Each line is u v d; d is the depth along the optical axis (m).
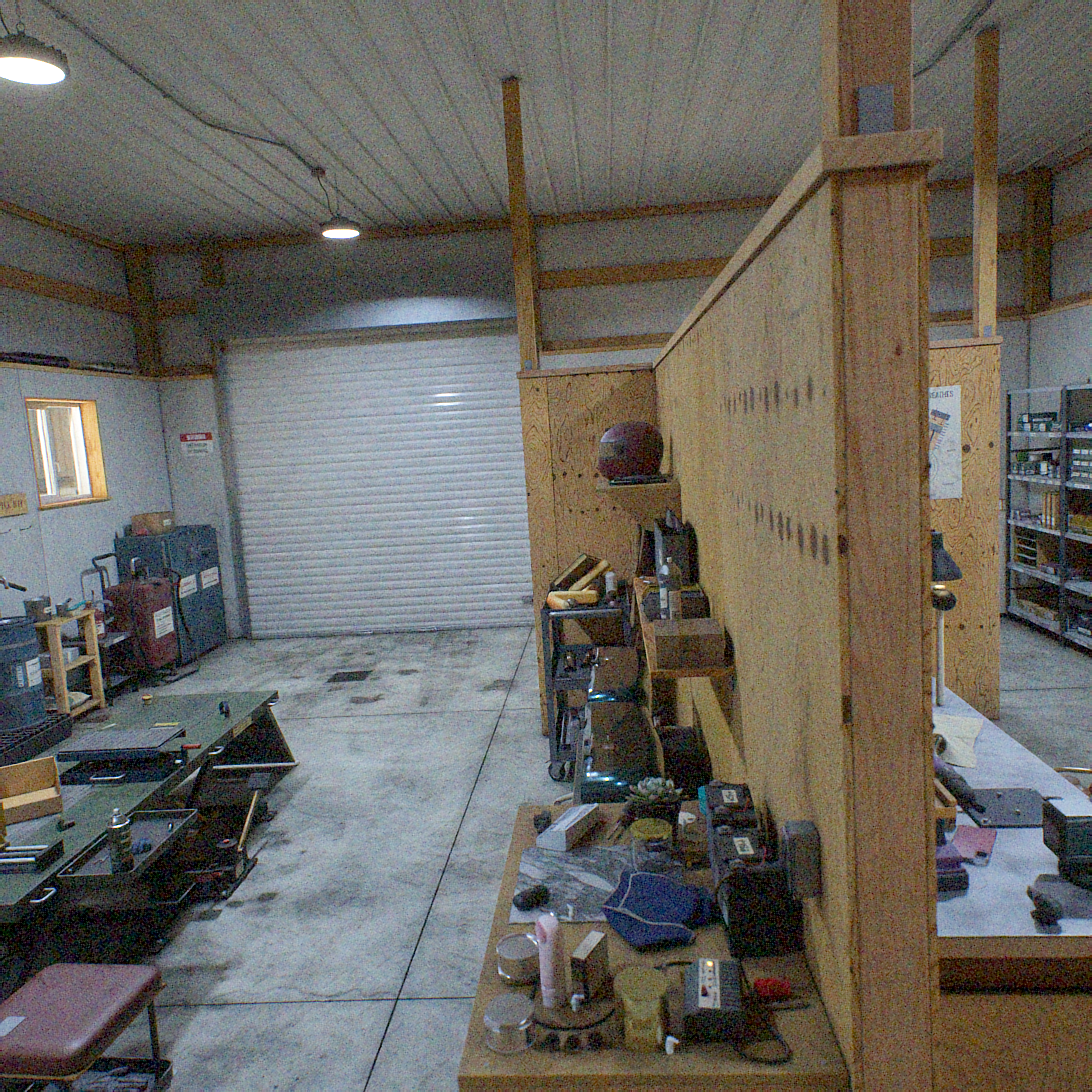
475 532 8.349
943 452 5.018
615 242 8.162
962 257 8.003
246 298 7.902
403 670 7.110
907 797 1.202
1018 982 1.645
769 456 1.618
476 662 7.208
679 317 8.205
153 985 2.487
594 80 5.055
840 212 1.113
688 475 3.288
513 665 7.044
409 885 3.720
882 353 1.131
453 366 8.193
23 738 5.552
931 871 1.213
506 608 8.404
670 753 3.473
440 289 7.781
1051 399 7.538
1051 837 1.750
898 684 1.183
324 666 7.402
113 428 7.636
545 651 4.539
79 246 7.616
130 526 7.811
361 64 4.655
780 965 1.528
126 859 2.867
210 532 8.281
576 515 5.200
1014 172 7.801
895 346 1.129
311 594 8.514
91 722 6.291
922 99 5.782
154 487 8.255
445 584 8.419
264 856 4.072
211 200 7.023
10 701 5.660
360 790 4.750
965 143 6.843
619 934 1.635
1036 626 7.242
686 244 8.129
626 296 8.215
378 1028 2.847
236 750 5.115
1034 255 7.796
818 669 1.317
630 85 5.174
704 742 3.245
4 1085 2.636
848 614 1.179
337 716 6.043
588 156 6.471
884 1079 1.255
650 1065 1.314
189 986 3.140
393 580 8.451
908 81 1.103
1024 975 1.643
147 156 5.907
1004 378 7.922
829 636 1.237
